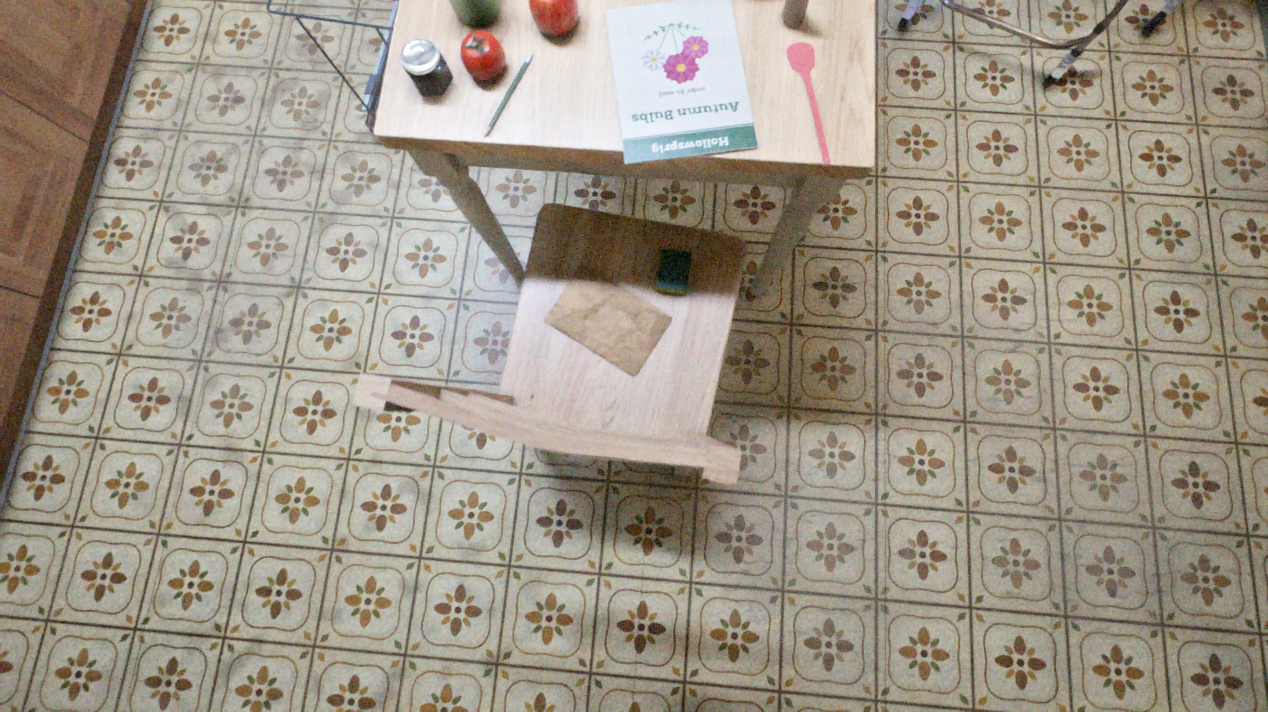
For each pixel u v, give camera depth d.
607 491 1.510
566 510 1.502
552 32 0.905
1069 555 1.456
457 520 1.502
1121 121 1.698
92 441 1.562
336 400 1.573
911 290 1.605
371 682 1.427
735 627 1.437
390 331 1.609
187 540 1.505
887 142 1.699
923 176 1.674
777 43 0.914
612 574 1.468
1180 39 1.750
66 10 1.537
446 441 1.544
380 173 1.709
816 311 1.598
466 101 0.903
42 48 1.486
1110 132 1.692
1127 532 1.465
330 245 1.665
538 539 1.489
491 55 0.868
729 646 1.428
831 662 1.417
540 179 1.695
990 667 1.408
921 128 1.706
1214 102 1.705
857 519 1.484
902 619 1.433
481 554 1.484
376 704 1.417
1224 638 1.411
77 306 1.642
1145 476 1.492
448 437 1.546
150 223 1.690
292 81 1.778
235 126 1.750
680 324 1.128
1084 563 1.452
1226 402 1.527
